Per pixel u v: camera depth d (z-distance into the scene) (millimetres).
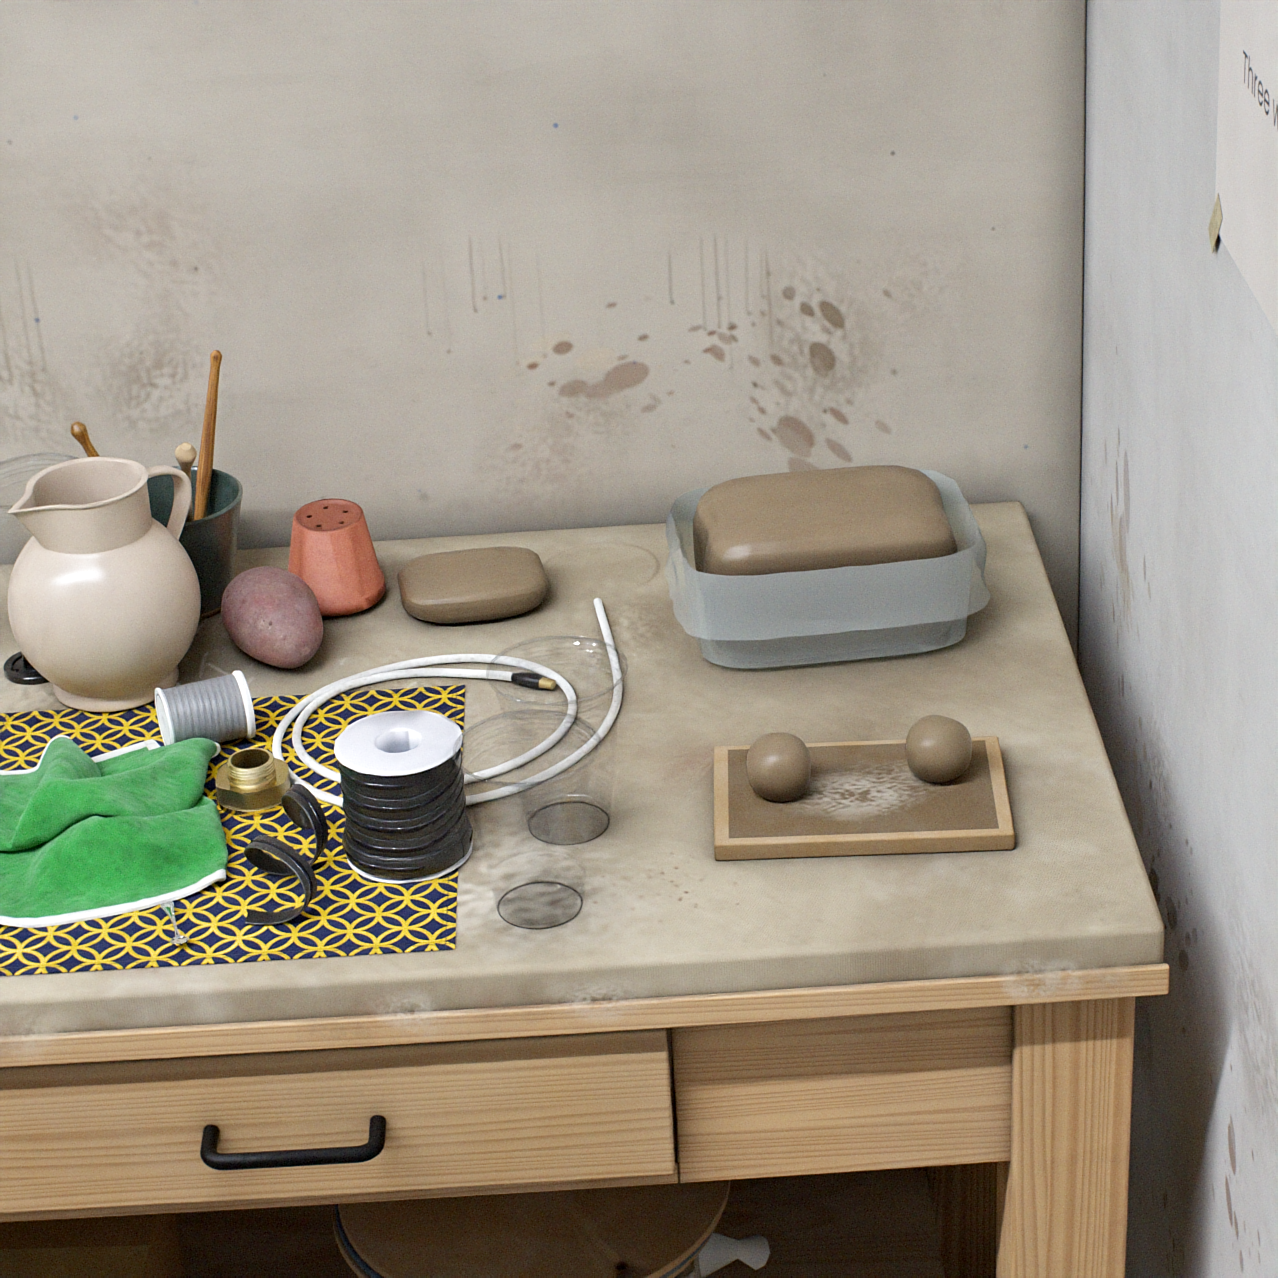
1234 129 1768
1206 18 1839
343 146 2316
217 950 1936
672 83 2301
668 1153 1981
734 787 2056
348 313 2381
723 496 2254
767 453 2449
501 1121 1965
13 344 2384
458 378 2410
